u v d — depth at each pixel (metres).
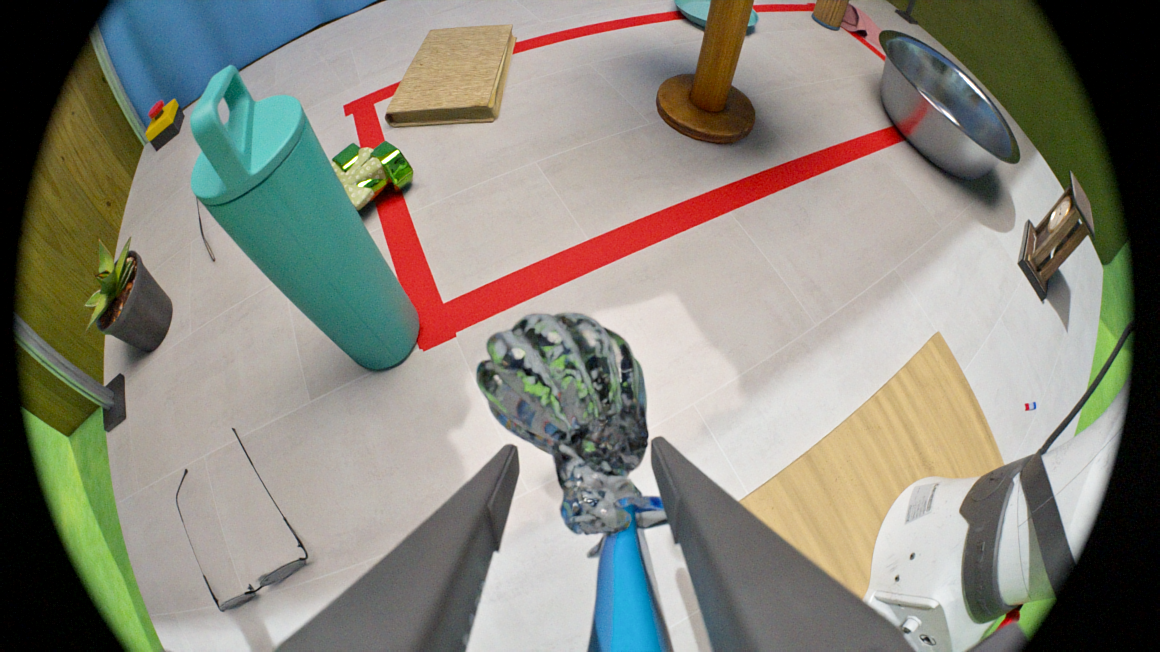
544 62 0.547
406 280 0.397
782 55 0.585
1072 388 0.330
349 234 0.238
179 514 0.284
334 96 0.532
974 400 0.327
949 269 0.412
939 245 0.427
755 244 0.417
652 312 0.384
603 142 0.474
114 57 0.339
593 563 0.295
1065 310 0.390
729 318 0.382
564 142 0.474
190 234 0.431
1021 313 0.387
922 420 0.323
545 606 0.280
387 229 0.423
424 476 0.322
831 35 0.645
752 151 0.475
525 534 0.305
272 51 0.686
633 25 0.600
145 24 0.356
